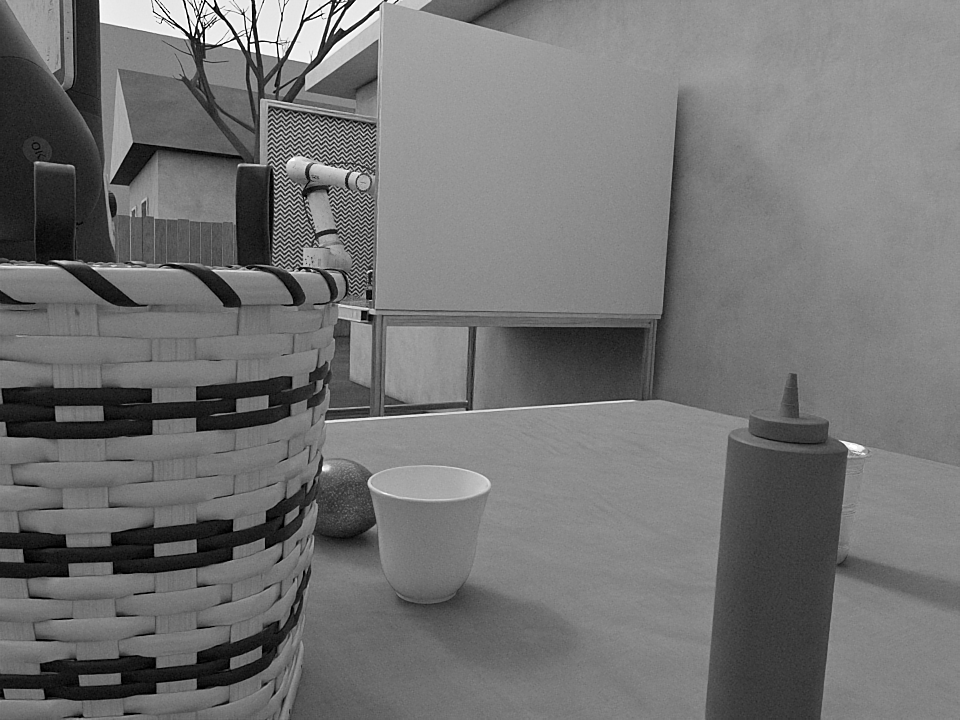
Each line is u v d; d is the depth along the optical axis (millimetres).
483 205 2482
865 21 2273
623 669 426
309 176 3038
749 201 2671
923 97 2125
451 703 385
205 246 9757
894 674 434
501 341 4214
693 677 421
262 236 402
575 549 617
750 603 343
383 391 2386
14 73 541
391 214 2309
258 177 397
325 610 485
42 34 712
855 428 2328
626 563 591
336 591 515
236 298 272
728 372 2771
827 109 2392
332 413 3888
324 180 3016
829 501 332
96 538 272
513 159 2523
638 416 1272
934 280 2108
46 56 706
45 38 705
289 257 3706
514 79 2487
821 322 2426
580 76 2630
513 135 2511
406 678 407
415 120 2314
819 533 332
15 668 284
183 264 260
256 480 300
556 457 943
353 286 3905
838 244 2367
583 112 2656
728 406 2774
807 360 2474
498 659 431
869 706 399
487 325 2567
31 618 276
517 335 4063
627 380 3272
